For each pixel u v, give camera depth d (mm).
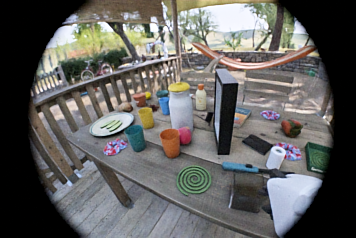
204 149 558
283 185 161
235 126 675
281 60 1848
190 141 611
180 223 945
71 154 1260
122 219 986
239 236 820
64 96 1138
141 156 554
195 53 6417
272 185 190
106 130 749
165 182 439
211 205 360
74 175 1299
